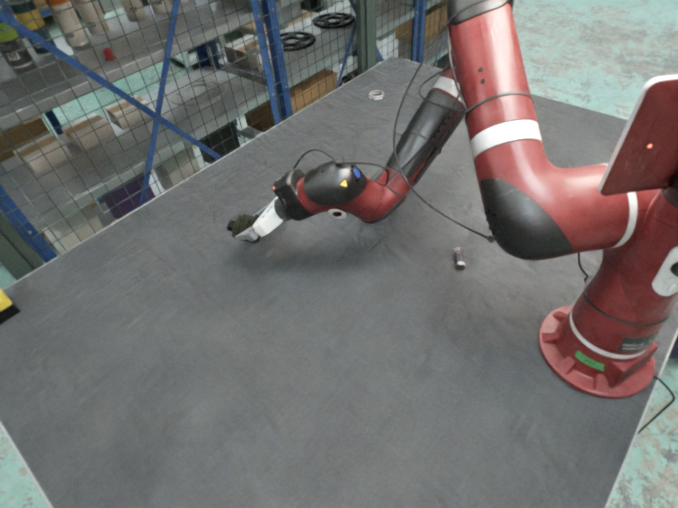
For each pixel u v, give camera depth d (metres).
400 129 1.486
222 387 0.870
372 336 0.928
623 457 0.734
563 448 0.750
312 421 0.810
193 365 0.908
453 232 1.128
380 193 0.912
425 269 1.048
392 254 1.089
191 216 1.240
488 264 1.046
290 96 2.041
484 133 0.680
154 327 0.982
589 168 0.664
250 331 0.957
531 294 0.977
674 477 1.472
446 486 0.721
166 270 1.101
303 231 1.167
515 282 1.003
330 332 0.942
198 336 0.957
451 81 0.883
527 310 0.948
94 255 1.156
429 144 0.904
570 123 1.443
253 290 1.037
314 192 0.857
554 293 0.975
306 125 1.544
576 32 4.042
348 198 0.851
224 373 0.891
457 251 1.054
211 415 0.831
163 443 0.800
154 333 0.970
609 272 0.720
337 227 1.169
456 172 1.301
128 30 1.514
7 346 0.972
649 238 0.628
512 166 0.652
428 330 0.930
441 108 0.887
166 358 0.924
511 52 0.685
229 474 0.756
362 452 0.767
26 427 0.838
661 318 0.703
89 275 1.106
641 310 0.692
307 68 1.912
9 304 1.009
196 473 0.760
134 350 0.943
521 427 0.778
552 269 1.022
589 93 3.262
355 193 0.851
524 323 0.926
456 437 0.774
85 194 1.378
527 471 0.728
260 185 1.320
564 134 1.402
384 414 0.811
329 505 0.713
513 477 0.724
